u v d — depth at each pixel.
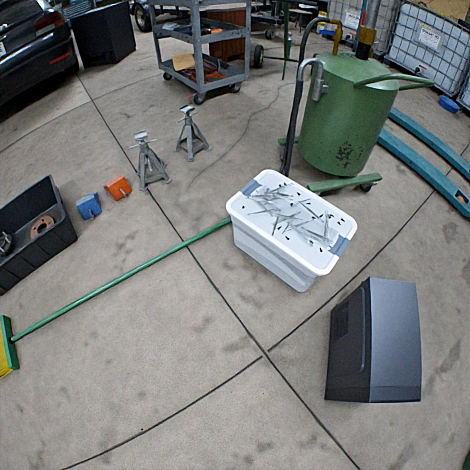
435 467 0.559
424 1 2.047
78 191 1.401
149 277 1.094
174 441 0.734
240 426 0.769
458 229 1.224
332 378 0.793
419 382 0.514
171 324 0.981
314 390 0.831
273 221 0.946
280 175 1.067
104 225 1.254
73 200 1.361
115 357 0.900
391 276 1.076
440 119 2.022
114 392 0.823
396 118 1.788
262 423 0.773
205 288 1.067
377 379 0.535
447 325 0.919
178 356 0.912
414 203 1.331
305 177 1.427
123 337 0.946
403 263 1.111
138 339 0.944
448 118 2.074
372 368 0.553
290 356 0.907
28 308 0.991
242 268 1.117
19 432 0.662
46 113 2.079
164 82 2.210
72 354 0.893
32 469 0.574
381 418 0.742
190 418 0.784
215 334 0.960
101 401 0.799
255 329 0.969
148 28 3.714
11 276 0.997
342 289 1.053
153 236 1.213
